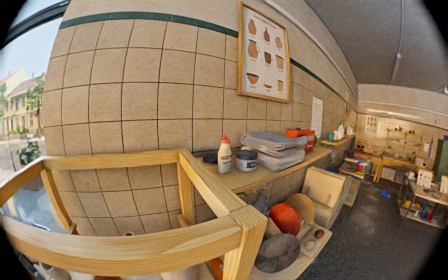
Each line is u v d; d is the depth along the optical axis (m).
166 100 0.513
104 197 0.413
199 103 0.587
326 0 0.785
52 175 0.236
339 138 1.441
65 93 0.272
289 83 0.853
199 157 0.623
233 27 0.596
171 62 0.491
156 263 0.096
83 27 0.234
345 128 2.172
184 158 0.424
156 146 0.521
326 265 0.839
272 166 0.496
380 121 2.608
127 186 0.471
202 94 0.586
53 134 0.257
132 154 0.414
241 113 0.708
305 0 0.942
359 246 0.855
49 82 0.204
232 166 0.531
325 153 0.740
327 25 1.270
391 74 1.487
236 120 0.700
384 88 2.272
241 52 0.623
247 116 0.733
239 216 0.177
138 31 0.385
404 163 1.472
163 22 0.427
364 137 3.234
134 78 0.430
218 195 0.232
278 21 0.758
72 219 0.301
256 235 0.165
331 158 1.493
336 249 1.018
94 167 0.335
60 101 0.262
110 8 0.274
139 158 0.425
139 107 0.462
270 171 0.483
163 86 0.496
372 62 1.592
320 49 1.160
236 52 0.634
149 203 0.530
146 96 0.469
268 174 0.458
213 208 0.241
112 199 0.435
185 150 0.514
